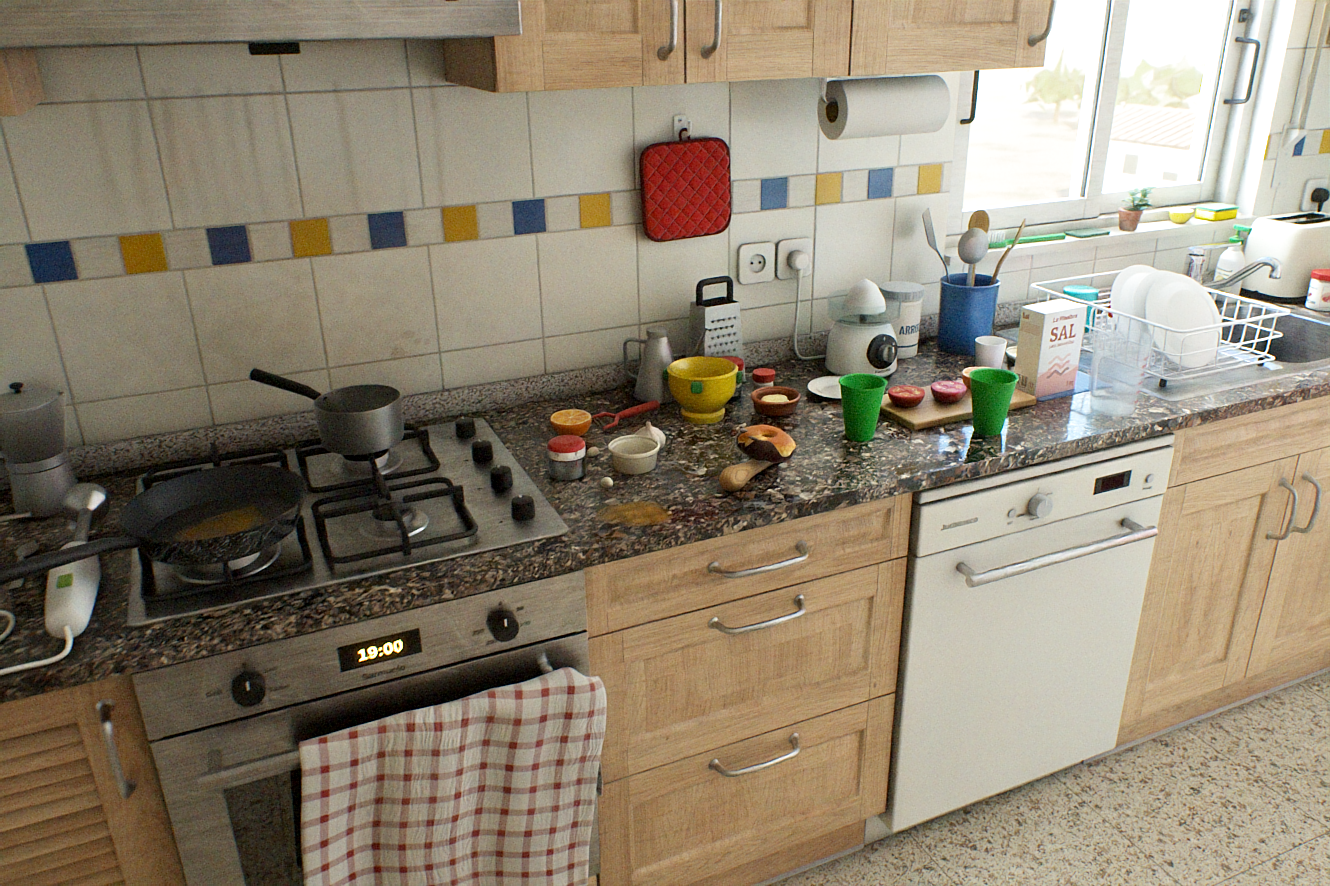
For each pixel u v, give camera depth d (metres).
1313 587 2.370
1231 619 2.289
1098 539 1.961
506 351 1.976
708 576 1.631
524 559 1.440
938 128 1.931
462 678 1.468
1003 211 2.435
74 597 1.262
